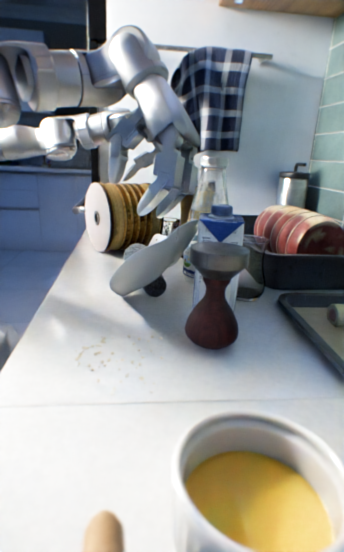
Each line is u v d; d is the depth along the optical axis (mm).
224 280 343
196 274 436
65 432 253
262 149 939
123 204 653
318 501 192
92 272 589
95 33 815
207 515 181
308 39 863
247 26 840
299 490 198
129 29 399
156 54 418
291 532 175
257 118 911
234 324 358
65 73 391
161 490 213
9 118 390
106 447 242
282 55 869
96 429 258
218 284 344
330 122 862
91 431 256
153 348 369
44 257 3772
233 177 955
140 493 211
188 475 200
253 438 218
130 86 405
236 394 304
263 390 311
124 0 798
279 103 905
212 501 189
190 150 430
